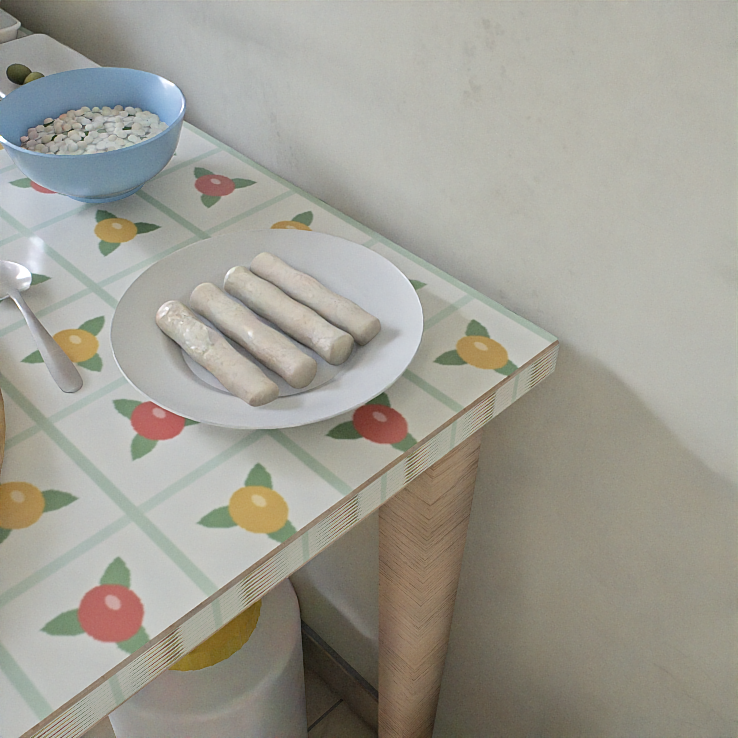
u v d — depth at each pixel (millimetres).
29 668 418
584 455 652
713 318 519
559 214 565
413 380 560
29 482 498
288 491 495
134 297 587
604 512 665
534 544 747
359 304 598
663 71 470
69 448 516
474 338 589
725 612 623
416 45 585
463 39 555
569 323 602
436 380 560
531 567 766
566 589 744
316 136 703
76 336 587
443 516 673
